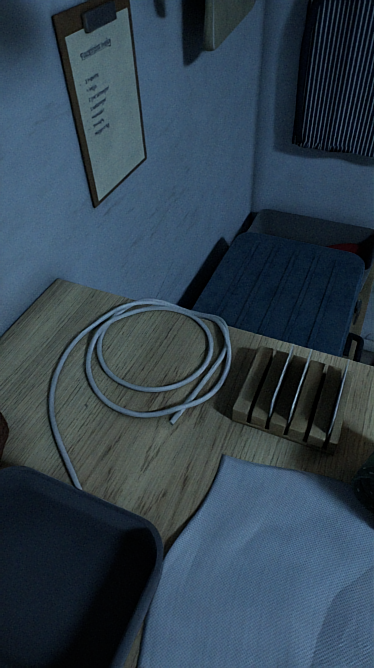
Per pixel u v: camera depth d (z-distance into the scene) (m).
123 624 0.338
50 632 0.337
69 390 0.496
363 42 1.056
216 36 0.746
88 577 0.361
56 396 0.492
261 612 0.345
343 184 1.356
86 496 0.371
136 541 0.377
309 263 1.110
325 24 1.061
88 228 0.674
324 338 0.940
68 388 0.498
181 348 0.532
